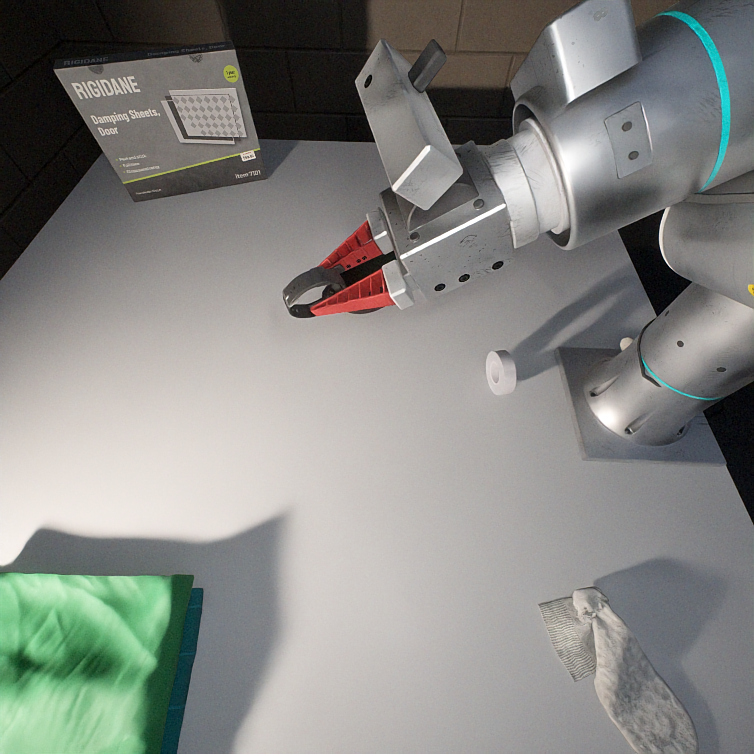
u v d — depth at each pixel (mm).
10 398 619
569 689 427
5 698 395
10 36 1170
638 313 722
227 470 557
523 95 216
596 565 493
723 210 227
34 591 458
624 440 568
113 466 560
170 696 402
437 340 686
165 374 645
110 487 543
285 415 605
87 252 805
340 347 676
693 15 180
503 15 1242
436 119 184
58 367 651
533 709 418
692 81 177
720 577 487
